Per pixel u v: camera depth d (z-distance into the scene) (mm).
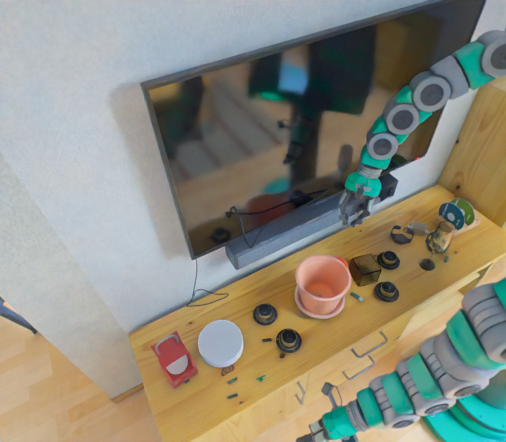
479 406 1370
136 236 1016
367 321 1219
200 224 999
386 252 1356
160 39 708
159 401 1085
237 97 790
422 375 641
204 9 711
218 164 889
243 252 1156
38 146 728
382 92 1007
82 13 620
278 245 1223
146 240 1045
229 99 784
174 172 840
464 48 778
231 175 935
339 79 899
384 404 694
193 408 1067
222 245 1110
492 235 1433
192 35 733
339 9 857
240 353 1157
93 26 640
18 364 1732
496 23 1169
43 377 1682
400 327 1379
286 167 1018
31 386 1658
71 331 1146
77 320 1126
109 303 1147
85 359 1280
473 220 1389
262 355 1162
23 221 819
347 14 877
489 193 1493
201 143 824
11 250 853
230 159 898
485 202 1526
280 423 1495
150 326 1253
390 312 1236
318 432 817
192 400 1082
